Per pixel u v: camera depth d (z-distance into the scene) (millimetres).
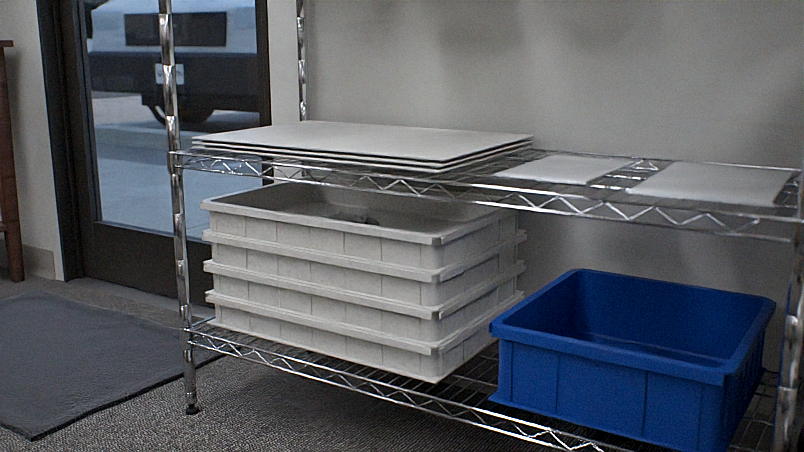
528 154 1587
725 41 1441
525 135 1622
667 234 1565
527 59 1653
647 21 1508
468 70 1732
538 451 1592
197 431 1676
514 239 1611
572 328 1632
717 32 1445
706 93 1475
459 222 1733
